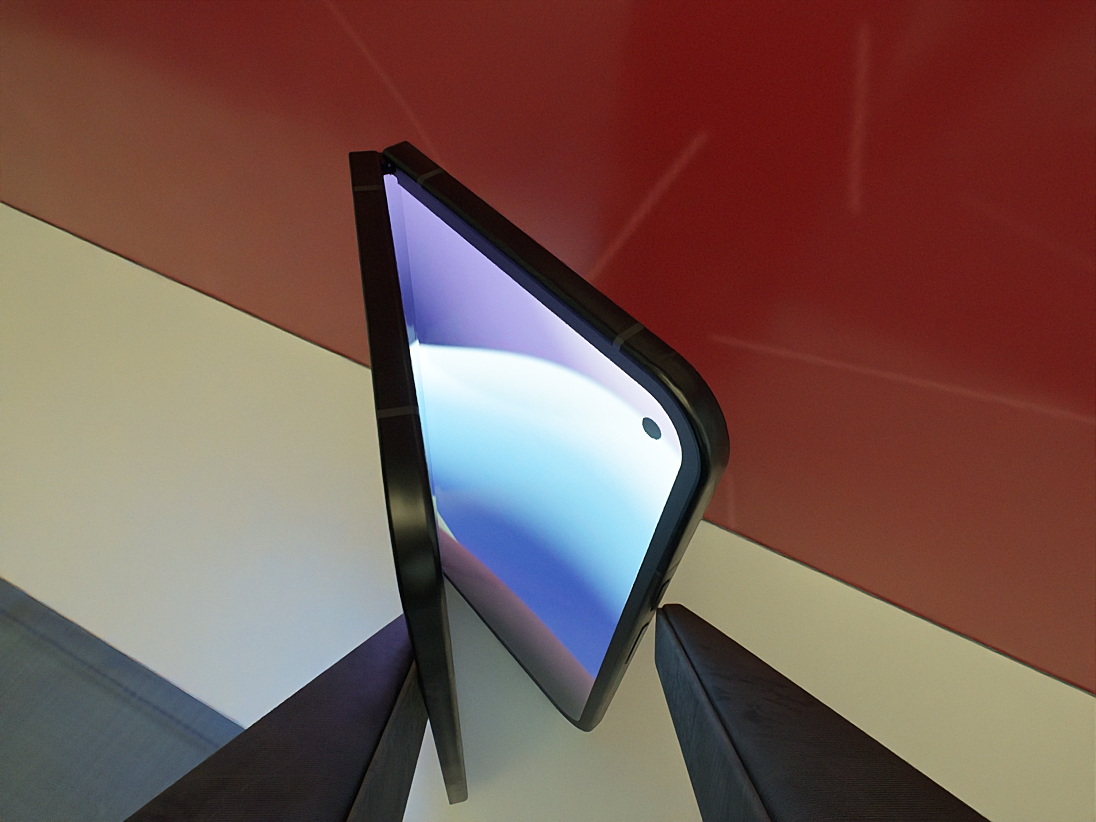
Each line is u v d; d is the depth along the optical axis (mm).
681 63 145
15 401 264
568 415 112
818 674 223
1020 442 172
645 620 133
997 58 120
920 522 207
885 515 211
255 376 280
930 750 211
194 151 239
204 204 259
